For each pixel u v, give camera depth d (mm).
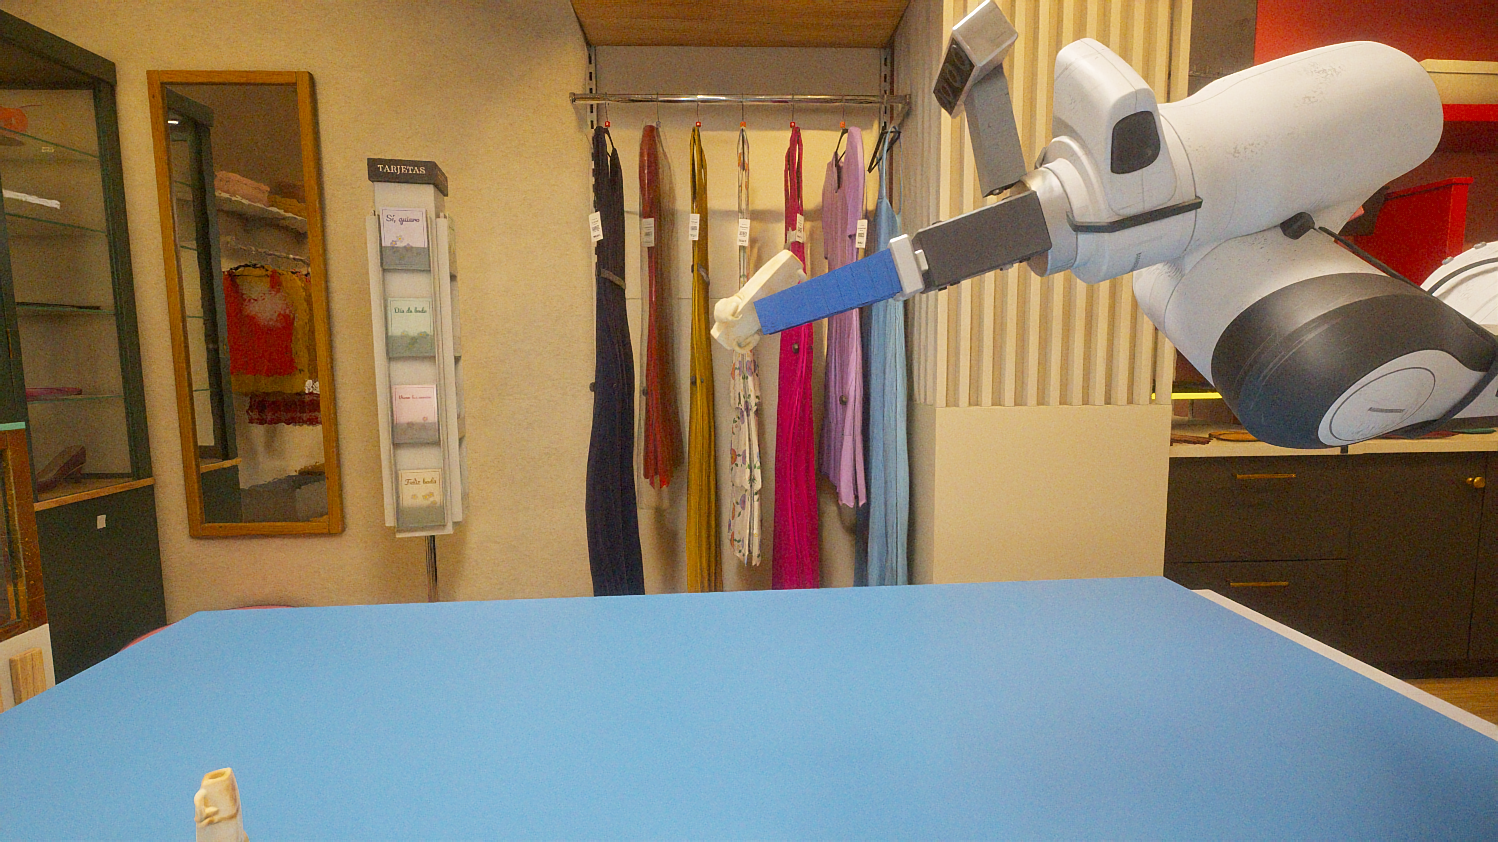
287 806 481
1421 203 2064
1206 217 351
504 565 2300
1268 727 569
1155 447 1779
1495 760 521
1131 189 340
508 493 2276
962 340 1733
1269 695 621
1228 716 586
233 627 797
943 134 1681
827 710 602
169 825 462
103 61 2054
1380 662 2028
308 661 707
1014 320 1734
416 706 615
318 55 2117
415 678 668
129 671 688
